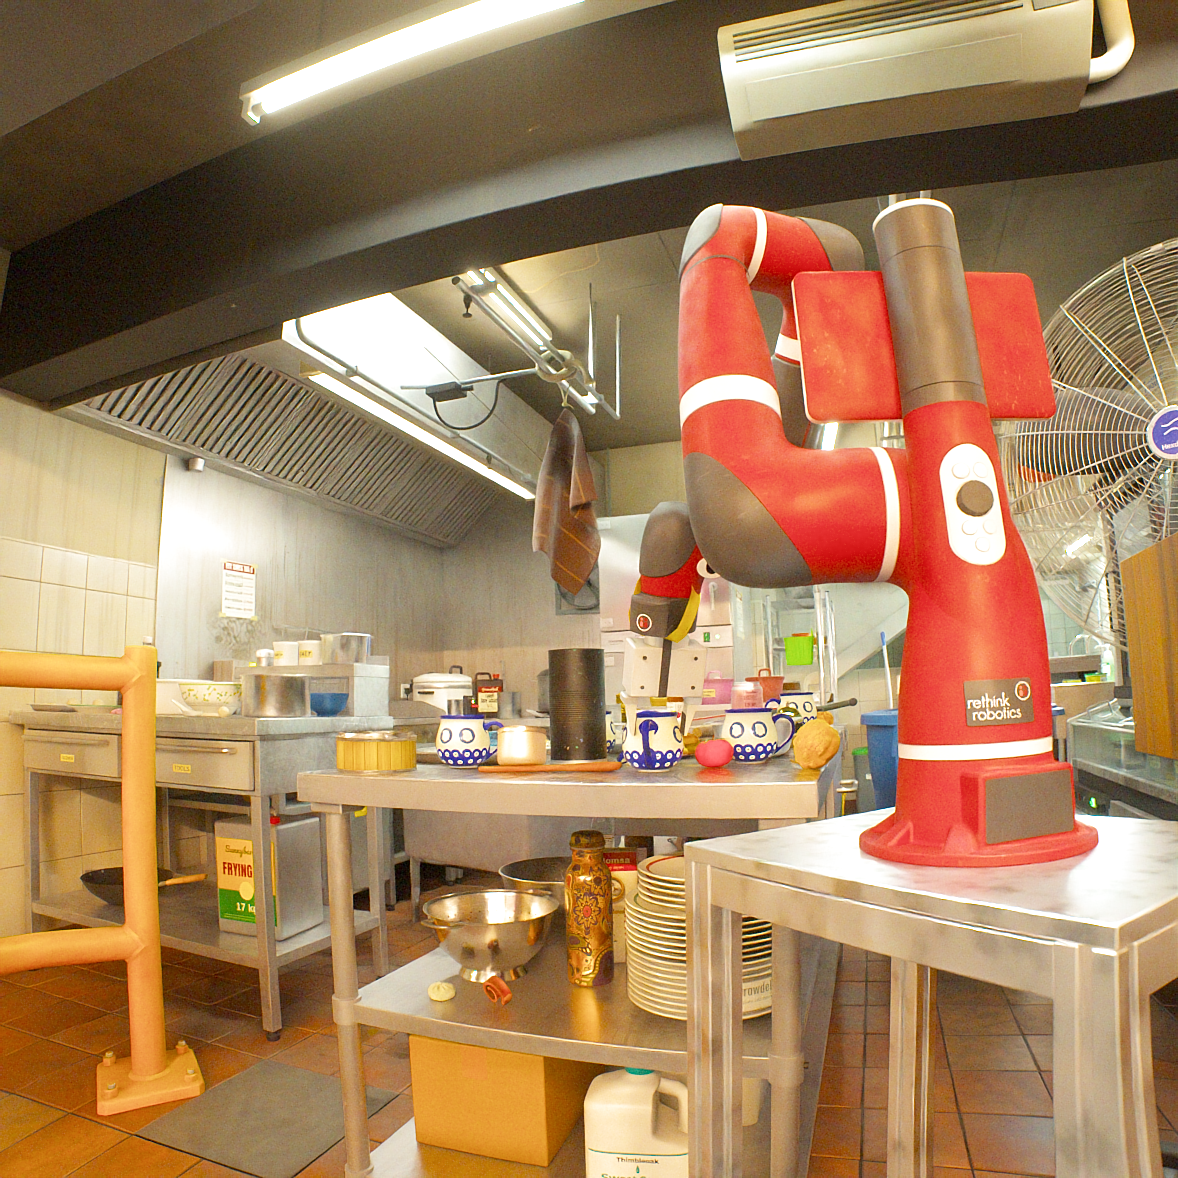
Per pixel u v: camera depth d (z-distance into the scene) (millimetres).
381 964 2374
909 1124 798
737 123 1370
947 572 637
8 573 2383
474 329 3345
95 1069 1624
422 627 5042
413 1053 1224
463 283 1972
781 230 903
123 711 1678
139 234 2132
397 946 2796
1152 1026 1693
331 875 1170
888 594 5198
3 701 2326
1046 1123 1344
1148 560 922
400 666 4761
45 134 1880
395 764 1204
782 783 946
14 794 2328
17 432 2433
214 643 3320
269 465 3539
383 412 2835
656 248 2740
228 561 3440
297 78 1405
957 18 1187
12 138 1882
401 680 4758
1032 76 1195
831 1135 1392
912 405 682
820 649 3618
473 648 5204
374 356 2642
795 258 912
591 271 2896
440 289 2983
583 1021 1086
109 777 2176
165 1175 1248
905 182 1557
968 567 625
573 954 1248
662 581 1066
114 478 2850
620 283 2992
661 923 1070
